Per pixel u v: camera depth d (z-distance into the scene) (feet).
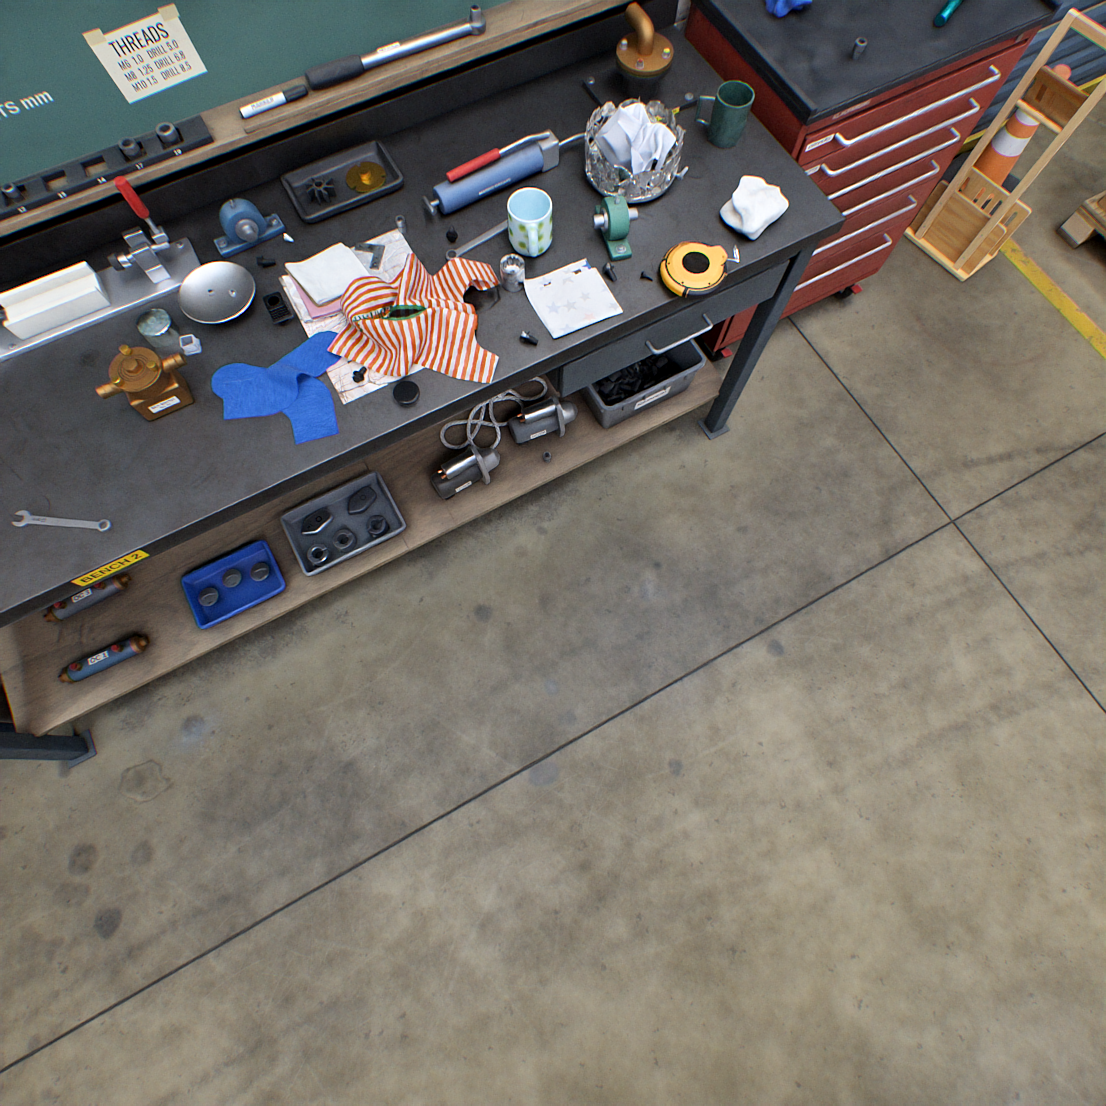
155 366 3.616
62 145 3.815
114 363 3.660
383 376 4.033
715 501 6.991
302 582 5.992
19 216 3.760
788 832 5.940
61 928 5.657
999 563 6.785
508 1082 5.320
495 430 6.512
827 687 6.363
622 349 4.610
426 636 6.501
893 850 5.897
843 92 4.556
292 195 4.396
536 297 4.204
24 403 3.963
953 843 5.919
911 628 6.557
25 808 5.966
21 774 6.060
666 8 4.926
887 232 6.641
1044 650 6.493
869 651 6.479
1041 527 6.917
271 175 4.515
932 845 5.912
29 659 5.750
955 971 5.593
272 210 4.458
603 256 4.349
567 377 4.562
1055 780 6.099
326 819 5.952
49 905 5.713
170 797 6.004
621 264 4.328
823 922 5.707
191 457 3.852
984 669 6.429
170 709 6.258
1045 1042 5.432
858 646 6.495
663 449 7.188
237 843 5.883
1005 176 8.050
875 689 6.360
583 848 5.887
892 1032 5.448
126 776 6.060
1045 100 6.348
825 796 6.041
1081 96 5.991
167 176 4.312
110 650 5.625
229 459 3.850
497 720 6.243
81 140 3.840
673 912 5.725
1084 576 6.745
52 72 3.510
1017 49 5.045
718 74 4.909
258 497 3.826
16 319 3.939
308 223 4.424
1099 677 6.410
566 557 6.777
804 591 6.675
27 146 3.735
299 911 5.710
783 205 4.336
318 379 4.023
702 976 5.570
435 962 5.591
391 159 4.505
